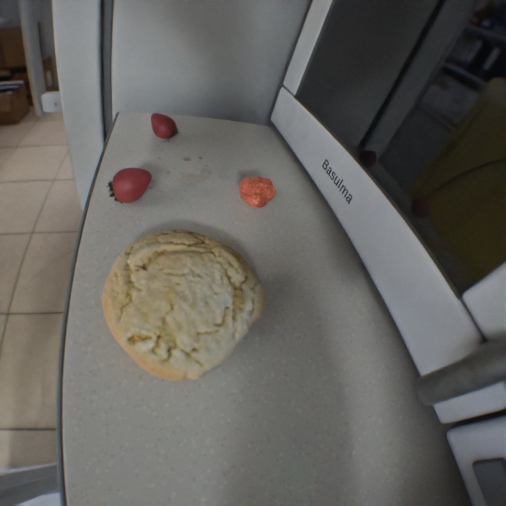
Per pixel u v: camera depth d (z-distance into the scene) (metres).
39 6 1.424
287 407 0.111
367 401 0.121
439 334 0.112
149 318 0.106
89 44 0.197
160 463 0.082
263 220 0.190
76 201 1.272
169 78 0.256
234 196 0.199
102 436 0.082
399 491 0.091
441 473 0.099
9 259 0.941
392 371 0.137
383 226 0.149
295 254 0.177
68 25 0.174
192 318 0.110
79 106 0.246
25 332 0.792
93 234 0.141
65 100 0.234
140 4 0.182
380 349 0.145
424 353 0.120
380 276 0.153
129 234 0.149
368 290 0.175
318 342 0.138
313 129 0.212
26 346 0.763
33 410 0.643
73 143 0.280
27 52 0.194
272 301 0.147
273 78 0.285
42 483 0.240
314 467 0.094
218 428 0.097
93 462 0.074
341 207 0.186
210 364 0.108
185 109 0.293
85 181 0.330
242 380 0.114
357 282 0.176
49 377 0.732
